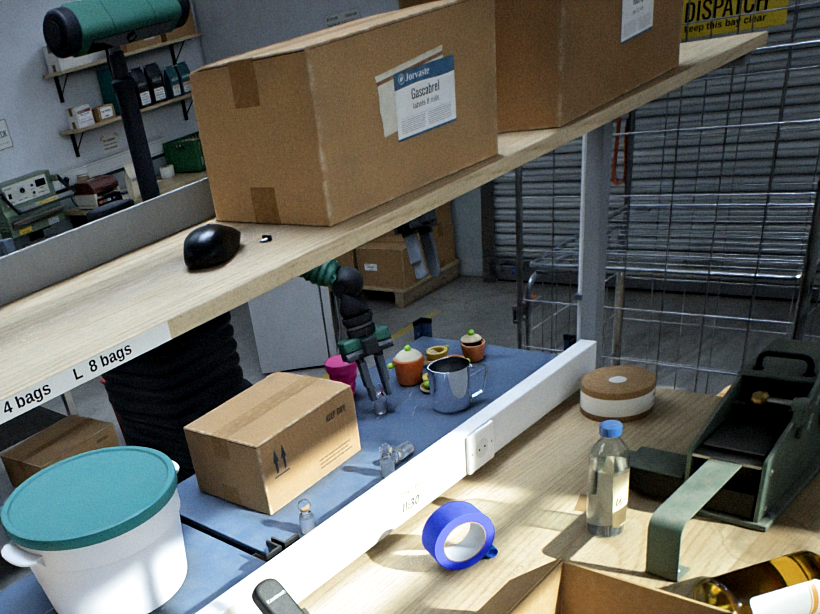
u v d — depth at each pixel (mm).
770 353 1352
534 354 1954
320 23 5273
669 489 1412
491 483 1617
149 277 894
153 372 2181
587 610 1138
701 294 4270
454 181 948
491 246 5040
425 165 950
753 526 1323
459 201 5154
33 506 1420
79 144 5705
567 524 1451
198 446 1672
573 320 4380
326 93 835
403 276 5050
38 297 934
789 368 1358
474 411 1782
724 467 1296
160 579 1407
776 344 1437
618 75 1131
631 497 1474
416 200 915
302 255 830
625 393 1658
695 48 1351
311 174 882
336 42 821
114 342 725
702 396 1712
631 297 4461
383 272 5147
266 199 959
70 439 3644
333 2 5125
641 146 4135
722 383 3473
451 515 1359
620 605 1091
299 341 4559
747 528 1333
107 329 764
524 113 1087
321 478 1689
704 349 3766
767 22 3510
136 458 1488
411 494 1522
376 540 1496
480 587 1361
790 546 1275
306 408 1618
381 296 5423
